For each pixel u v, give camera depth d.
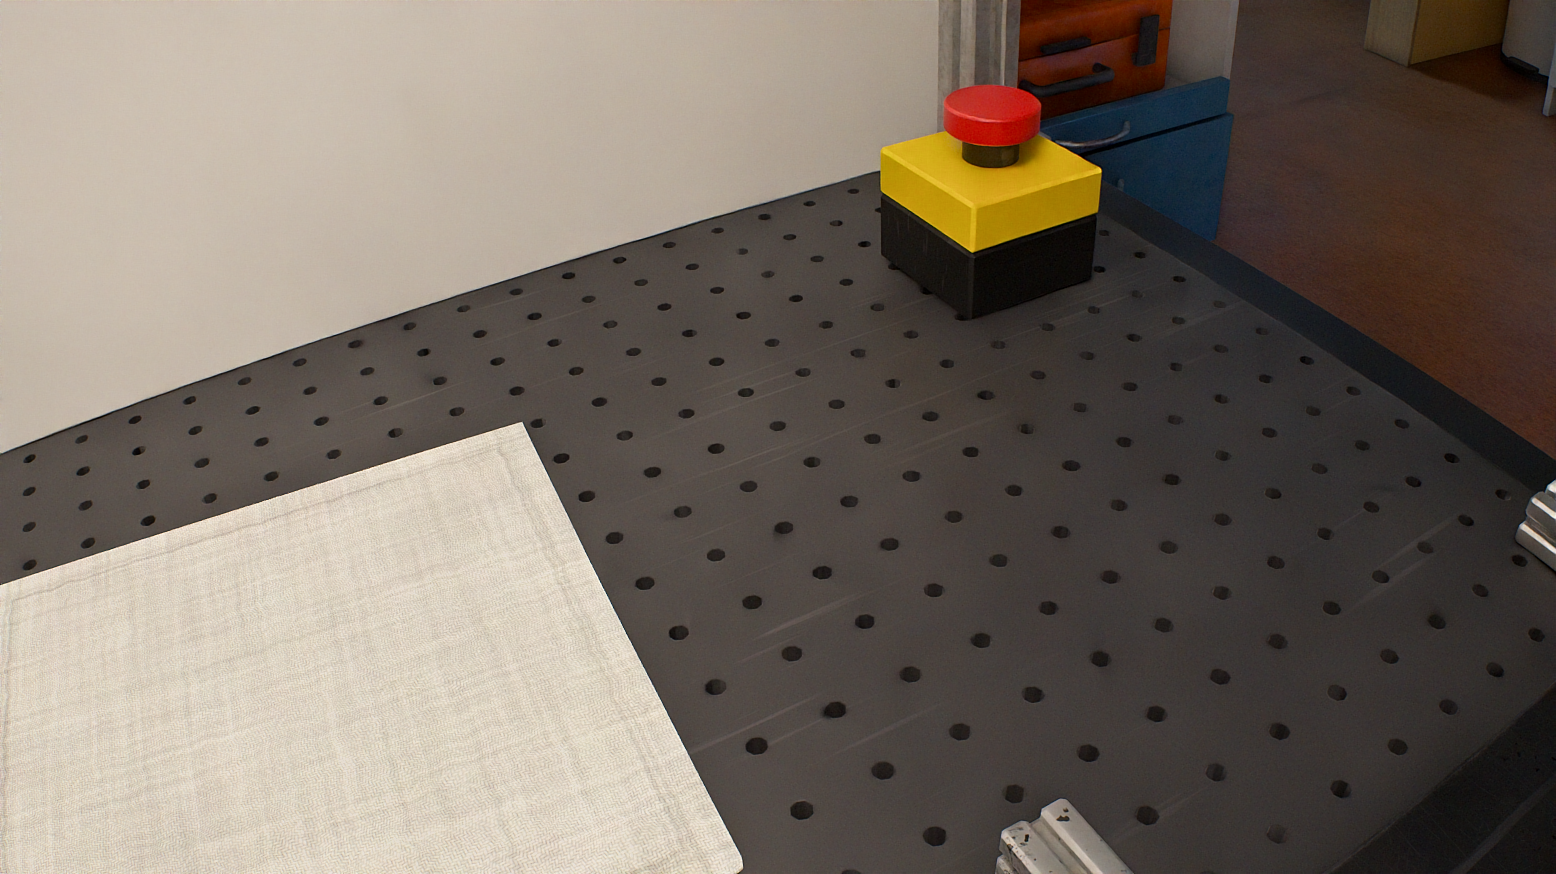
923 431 0.435
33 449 0.457
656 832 0.304
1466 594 0.352
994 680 0.341
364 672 0.352
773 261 0.540
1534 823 0.253
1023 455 0.421
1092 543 0.384
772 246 0.552
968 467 0.418
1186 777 0.308
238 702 0.343
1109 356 0.468
